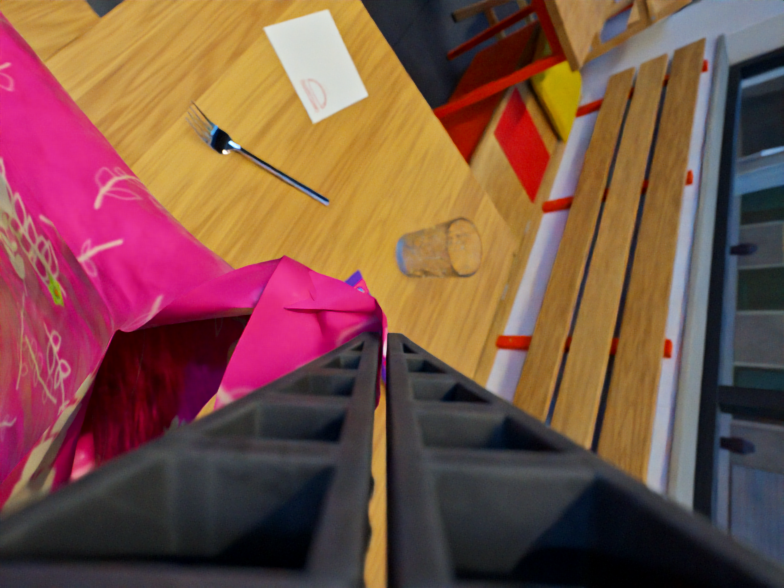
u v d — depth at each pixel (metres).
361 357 0.078
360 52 0.603
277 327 0.103
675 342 1.035
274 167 0.488
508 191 1.456
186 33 0.432
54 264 0.173
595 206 1.421
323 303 0.104
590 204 1.442
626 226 1.286
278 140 0.503
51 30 0.580
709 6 1.826
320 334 0.108
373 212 0.606
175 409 0.190
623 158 1.483
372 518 0.577
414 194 0.671
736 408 1.003
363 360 0.075
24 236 0.183
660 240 1.180
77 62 0.366
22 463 0.119
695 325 1.039
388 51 0.644
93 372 0.141
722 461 6.619
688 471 0.912
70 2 0.597
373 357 0.078
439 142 0.723
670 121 1.453
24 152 0.177
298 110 0.525
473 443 0.052
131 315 0.146
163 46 0.416
